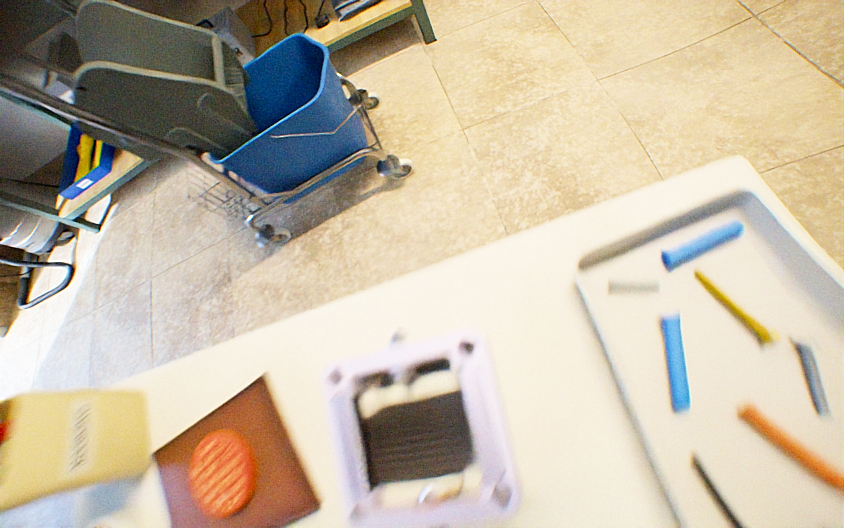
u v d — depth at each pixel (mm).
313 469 239
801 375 163
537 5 1154
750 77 863
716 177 202
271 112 1085
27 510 1325
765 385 166
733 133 841
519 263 231
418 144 1146
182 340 1266
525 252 232
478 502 182
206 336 1229
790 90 826
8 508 206
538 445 200
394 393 236
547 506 189
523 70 1098
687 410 175
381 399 221
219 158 859
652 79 950
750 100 848
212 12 1476
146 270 1445
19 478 211
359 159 1028
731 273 184
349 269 1108
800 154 782
